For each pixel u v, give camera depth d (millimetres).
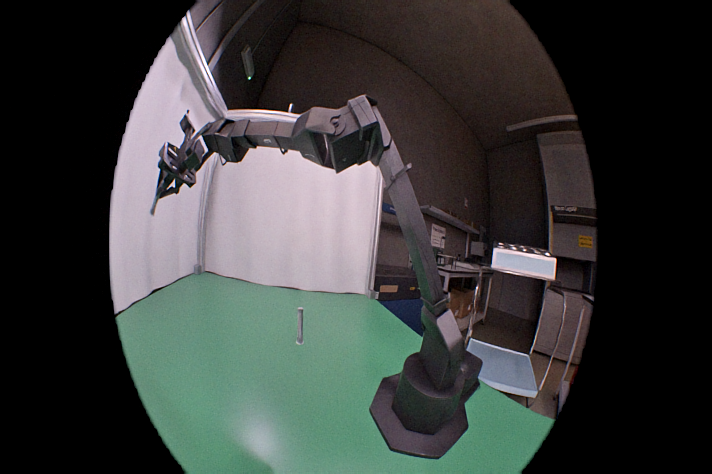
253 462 74
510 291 2586
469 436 116
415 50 1746
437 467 90
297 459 109
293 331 428
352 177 881
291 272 801
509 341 1416
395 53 1949
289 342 373
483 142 3188
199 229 539
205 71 229
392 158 186
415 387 181
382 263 2078
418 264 204
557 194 710
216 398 128
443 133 2513
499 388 522
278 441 125
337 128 158
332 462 117
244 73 813
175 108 169
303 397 223
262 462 81
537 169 1663
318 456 122
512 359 695
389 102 2023
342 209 870
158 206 216
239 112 577
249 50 641
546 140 703
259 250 716
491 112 2098
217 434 74
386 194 2054
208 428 70
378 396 244
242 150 228
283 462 96
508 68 833
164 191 152
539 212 1755
